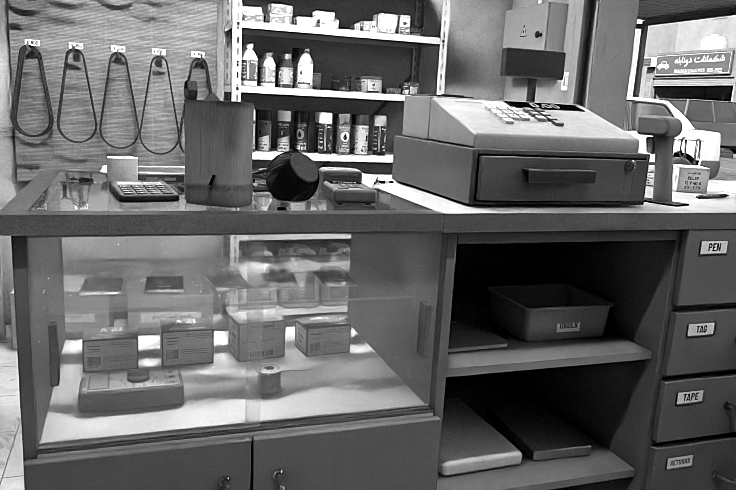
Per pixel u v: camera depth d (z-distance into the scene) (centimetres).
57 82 310.4
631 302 153.4
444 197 141.5
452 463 145.4
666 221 136.1
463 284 189.8
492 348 143.6
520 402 185.2
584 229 130.2
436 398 130.0
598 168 135.5
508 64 162.4
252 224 109.3
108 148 323.2
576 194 135.1
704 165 996.9
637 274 151.4
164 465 113.5
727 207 149.5
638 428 152.0
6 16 301.4
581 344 149.6
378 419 127.1
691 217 138.0
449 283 125.6
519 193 130.9
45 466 107.2
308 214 112.0
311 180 124.4
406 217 117.7
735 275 145.5
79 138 318.3
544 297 167.2
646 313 149.0
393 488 129.0
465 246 187.4
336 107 357.6
